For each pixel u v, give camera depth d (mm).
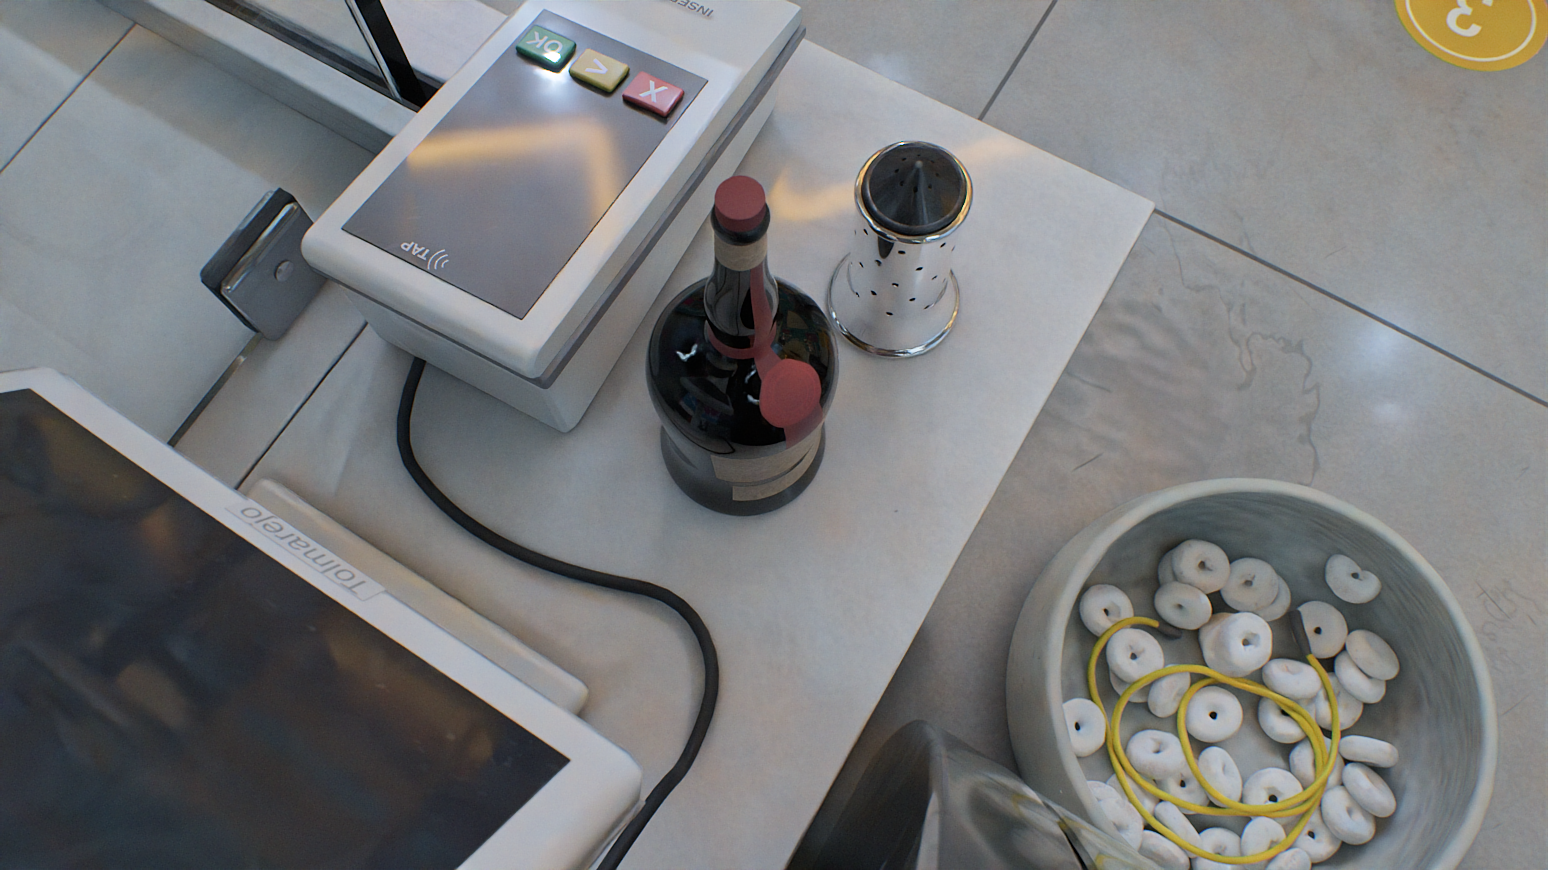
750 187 277
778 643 400
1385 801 1072
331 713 210
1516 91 1425
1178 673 1130
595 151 399
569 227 382
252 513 257
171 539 236
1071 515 1259
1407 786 1103
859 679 394
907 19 1512
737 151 458
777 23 438
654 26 432
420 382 443
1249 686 1135
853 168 468
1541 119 1409
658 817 381
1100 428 1293
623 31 430
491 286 369
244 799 183
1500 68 1438
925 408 428
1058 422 1298
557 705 244
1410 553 1050
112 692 191
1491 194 1374
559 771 222
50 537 220
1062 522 1256
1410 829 1076
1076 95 1455
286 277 434
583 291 372
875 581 406
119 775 176
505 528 420
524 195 388
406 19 470
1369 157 1401
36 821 162
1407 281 1338
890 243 373
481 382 421
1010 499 1269
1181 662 1181
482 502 424
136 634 206
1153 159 1415
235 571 235
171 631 211
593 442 431
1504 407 1276
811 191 465
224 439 439
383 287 371
